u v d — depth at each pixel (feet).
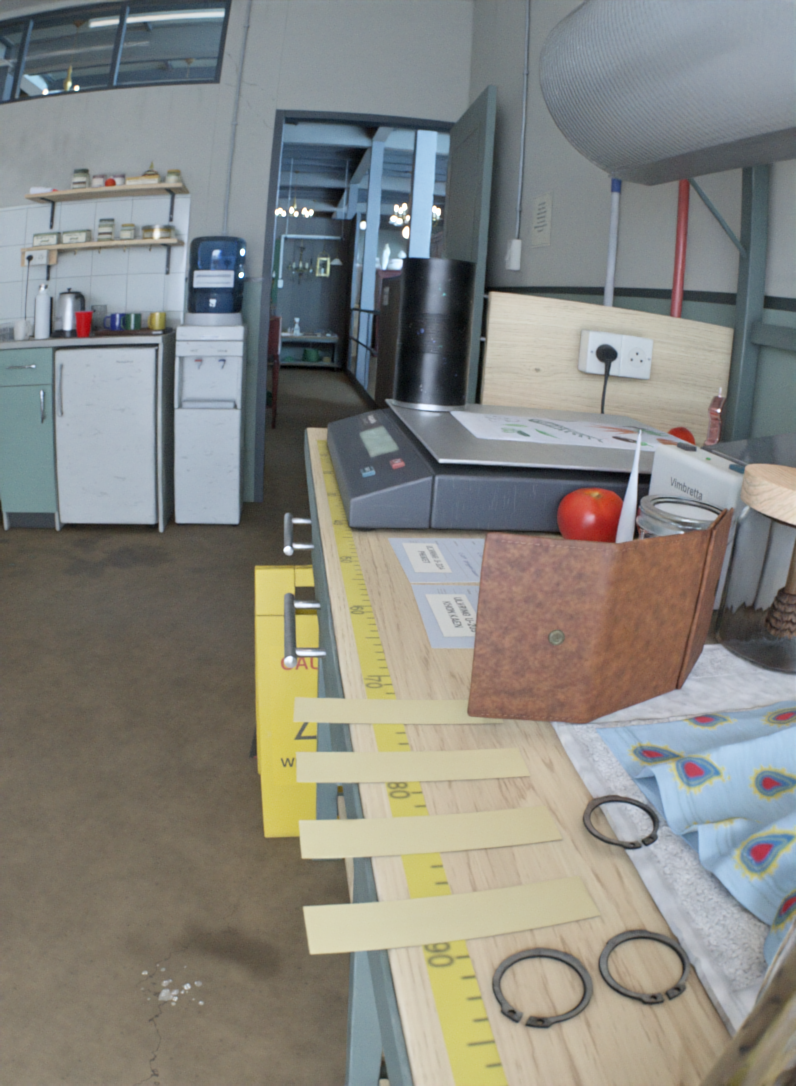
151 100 9.922
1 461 9.887
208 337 10.164
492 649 1.177
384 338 20.799
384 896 0.831
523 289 8.368
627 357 3.740
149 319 10.277
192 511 10.991
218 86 10.027
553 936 0.768
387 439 2.745
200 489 10.898
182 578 9.066
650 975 0.695
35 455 9.953
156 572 9.185
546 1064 0.581
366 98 10.466
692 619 1.297
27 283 9.786
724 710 1.267
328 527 2.225
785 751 1.038
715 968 0.676
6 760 5.082
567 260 6.949
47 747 5.357
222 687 6.640
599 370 3.744
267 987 3.454
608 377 3.900
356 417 3.332
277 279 33.657
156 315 10.339
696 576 1.247
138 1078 2.675
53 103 9.594
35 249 9.749
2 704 5.835
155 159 10.318
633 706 1.282
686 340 3.886
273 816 4.709
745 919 0.750
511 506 2.239
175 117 10.109
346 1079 2.541
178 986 3.356
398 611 1.672
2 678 6.256
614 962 0.721
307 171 36.897
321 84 10.275
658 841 0.916
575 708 1.204
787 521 1.328
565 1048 0.601
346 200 44.284
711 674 1.408
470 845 0.930
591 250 6.337
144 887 4.085
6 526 10.284
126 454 10.172
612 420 3.341
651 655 1.251
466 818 0.987
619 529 1.978
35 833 4.359
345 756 1.117
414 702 1.290
